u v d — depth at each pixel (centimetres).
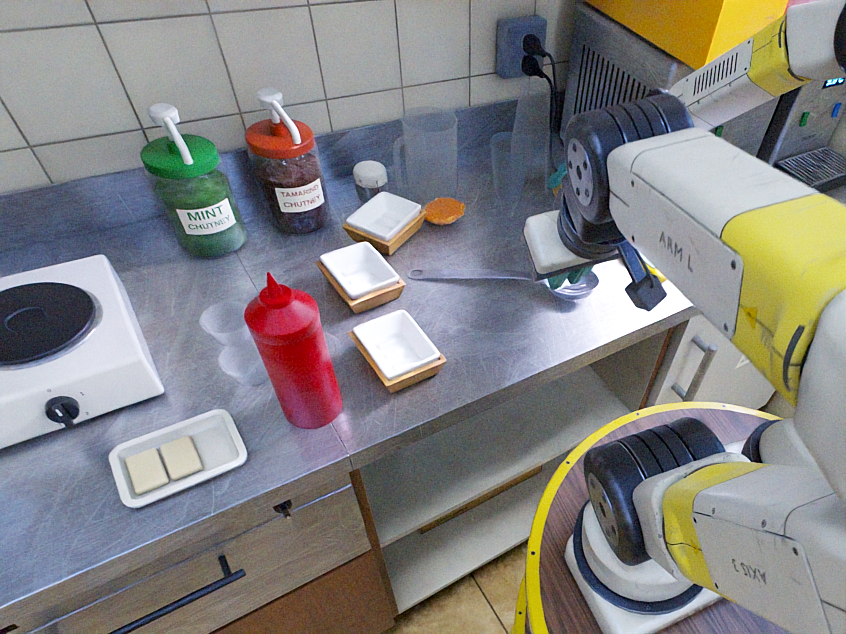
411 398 84.9
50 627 72.1
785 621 30.4
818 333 21.3
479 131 128.5
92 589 71.6
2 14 75.5
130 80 87.7
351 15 98.7
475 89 121.5
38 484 70.0
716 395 160.4
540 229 51.0
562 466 81.0
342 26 99.1
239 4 88.9
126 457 72.9
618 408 143.2
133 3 82.0
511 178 124.7
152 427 76.7
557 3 118.7
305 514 86.7
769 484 34.8
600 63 114.7
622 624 63.5
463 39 112.7
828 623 26.4
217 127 98.9
